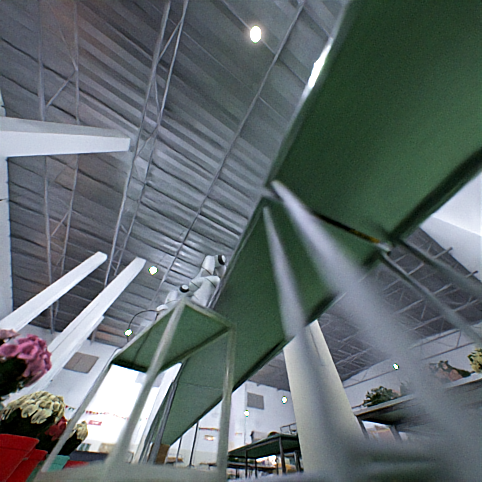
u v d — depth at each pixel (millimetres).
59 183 8216
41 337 12993
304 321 224
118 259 10502
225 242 10143
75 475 486
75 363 13039
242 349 1350
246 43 5295
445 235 7149
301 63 5476
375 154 568
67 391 11816
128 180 6663
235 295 983
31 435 1425
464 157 569
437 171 595
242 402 17215
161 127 6812
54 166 7836
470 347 13441
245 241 738
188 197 8621
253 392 18501
